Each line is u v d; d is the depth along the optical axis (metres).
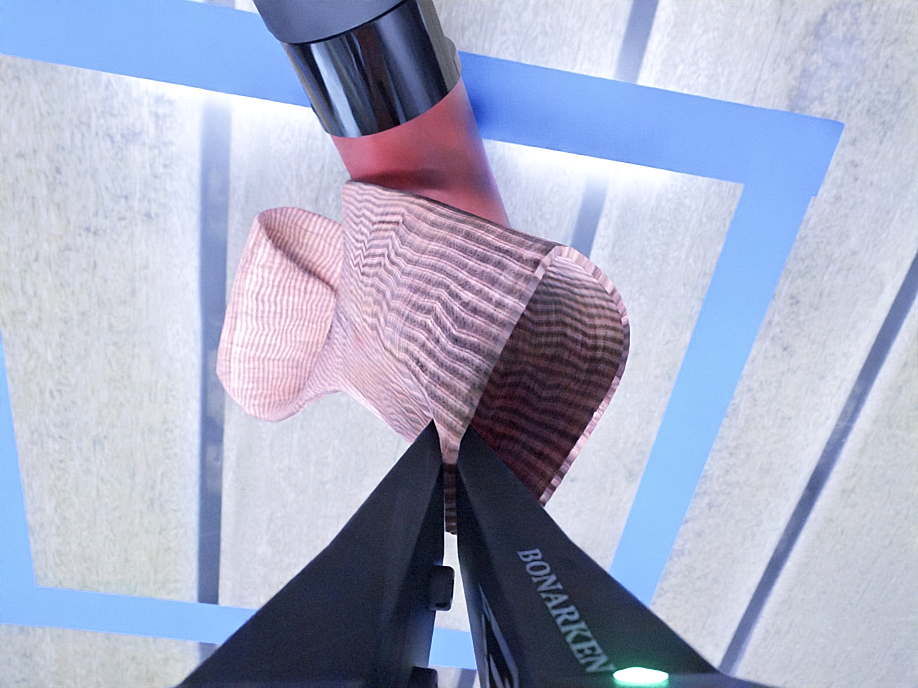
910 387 0.308
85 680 0.377
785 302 0.288
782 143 0.259
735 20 0.240
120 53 0.240
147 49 0.240
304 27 0.157
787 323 0.292
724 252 0.277
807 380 0.305
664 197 0.267
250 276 0.263
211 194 0.262
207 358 0.293
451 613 0.362
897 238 0.277
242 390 0.279
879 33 0.243
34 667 0.372
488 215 0.205
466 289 0.109
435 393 0.103
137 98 0.247
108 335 0.287
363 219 0.160
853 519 0.341
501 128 0.254
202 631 0.363
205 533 0.334
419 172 0.185
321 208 0.266
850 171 0.265
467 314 0.106
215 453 0.314
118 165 0.257
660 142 0.258
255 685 0.058
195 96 0.247
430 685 0.080
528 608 0.068
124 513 0.328
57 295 0.279
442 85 0.174
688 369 0.301
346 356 0.197
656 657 0.061
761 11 0.239
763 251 0.278
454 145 0.186
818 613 0.369
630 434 0.315
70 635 0.362
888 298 0.288
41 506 0.325
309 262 0.272
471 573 0.093
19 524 0.329
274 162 0.258
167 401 0.302
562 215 0.269
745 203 0.269
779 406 0.311
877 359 0.301
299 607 0.068
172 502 0.326
